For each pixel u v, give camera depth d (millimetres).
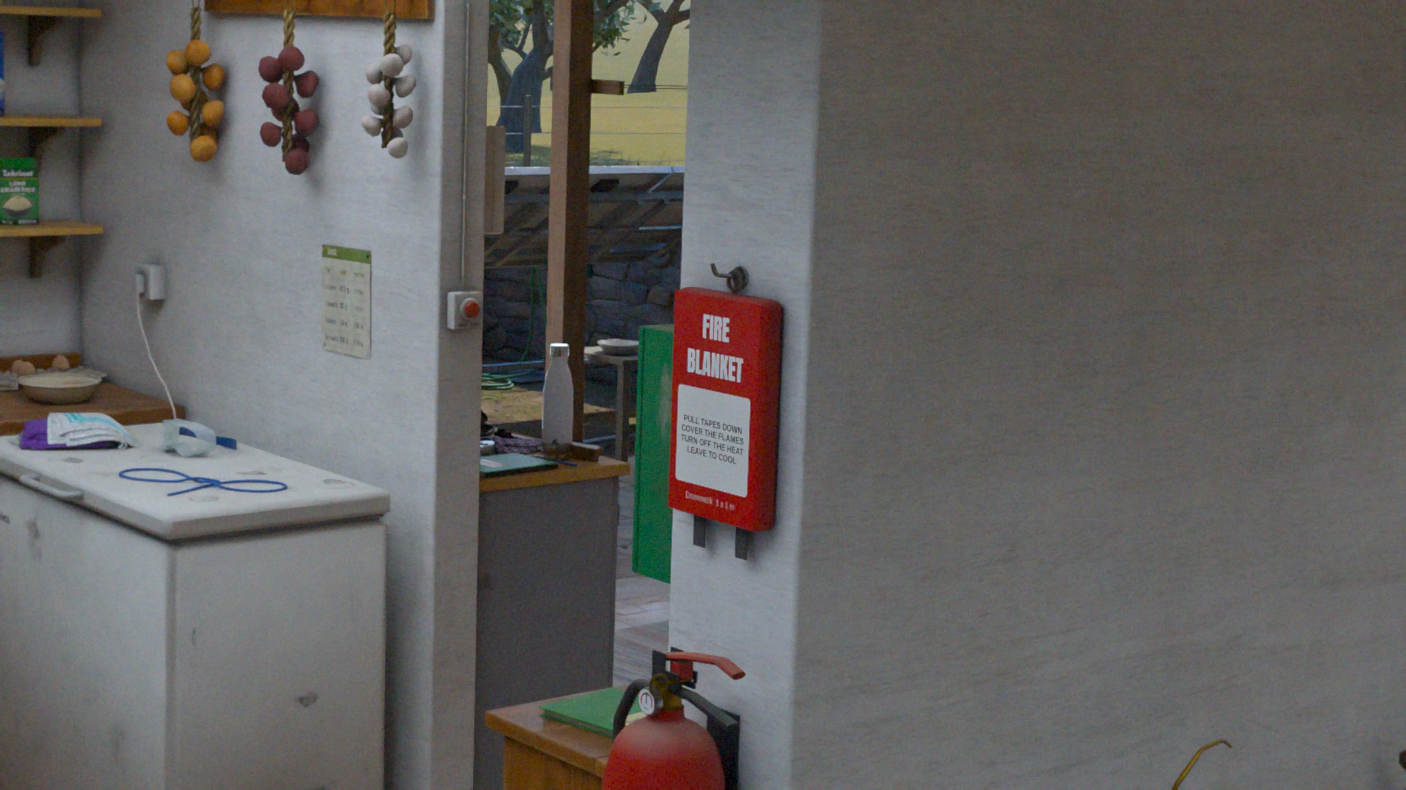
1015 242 2933
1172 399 3177
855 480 2811
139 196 5964
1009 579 3015
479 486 5125
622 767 2791
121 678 4863
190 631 4710
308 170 5301
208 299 5715
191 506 4734
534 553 5260
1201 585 3277
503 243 10857
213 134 5585
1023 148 2918
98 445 5308
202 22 5639
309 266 5328
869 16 2719
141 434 5527
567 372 5442
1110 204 3039
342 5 5100
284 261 5414
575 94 9609
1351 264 3399
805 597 2784
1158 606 3222
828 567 2802
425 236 4944
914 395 2855
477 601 5177
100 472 5049
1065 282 3004
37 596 5166
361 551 4945
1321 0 3265
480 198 4959
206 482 4947
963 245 2873
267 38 5402
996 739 3043
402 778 5172
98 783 4988
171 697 4712
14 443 5355
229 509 4735
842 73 2704
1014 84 2891
